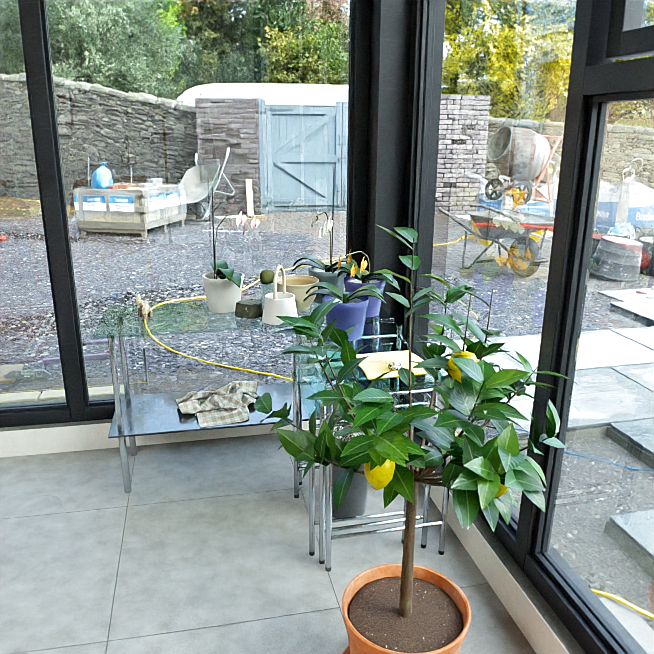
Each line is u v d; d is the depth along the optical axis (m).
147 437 2.455
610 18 1.171
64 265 2.227
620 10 1.141
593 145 1.251
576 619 1.352
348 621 1.257
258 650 1.469
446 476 1.049
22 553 1.802
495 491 0.874
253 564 1.774
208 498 2.100
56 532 1.904
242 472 2.266
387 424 0.887
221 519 1.985
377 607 1.327
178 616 1.573
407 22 2.121
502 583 1.617
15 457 2.350
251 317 2.090
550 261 1.382
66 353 2.323
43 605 1.600
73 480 2.199
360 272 2.060
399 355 1.777
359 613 1.313
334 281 2.245
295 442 1.057
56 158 2.130
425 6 2.051
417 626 1.274
